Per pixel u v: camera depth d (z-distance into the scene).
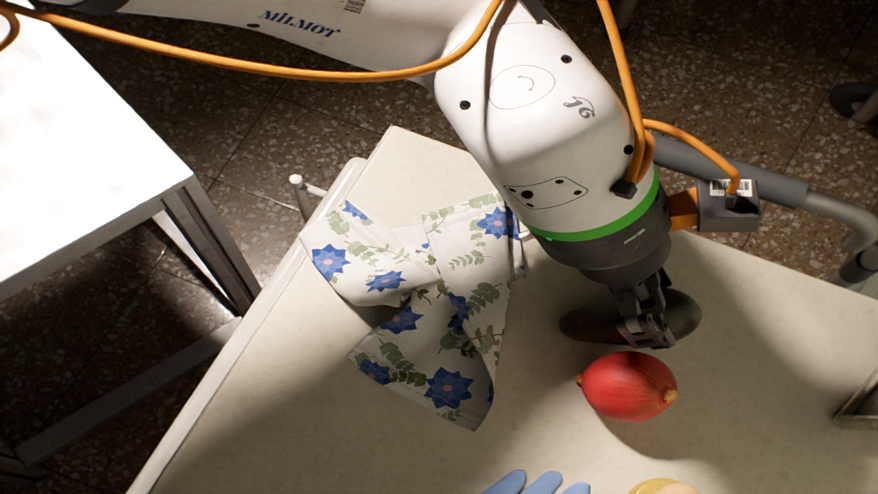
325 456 1.109
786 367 1.135
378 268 1.149
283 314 1.150
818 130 2.177
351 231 1.171
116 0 0.770
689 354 1.139
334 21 0.846
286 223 2.121
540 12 0.901
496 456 1.109
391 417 1.120
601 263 0.941
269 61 2.217
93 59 2.218
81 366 2.041
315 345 1.141
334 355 1.138
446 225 1.154
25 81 1.241
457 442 1.113
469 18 0.883
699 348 1.141
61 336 2.057
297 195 1.322
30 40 1.255
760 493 1.099
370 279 1.133
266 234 2.114
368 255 1.163
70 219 1.195
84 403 2.022
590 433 1.116
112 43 2.228
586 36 2.234
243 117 2.183
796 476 1.104
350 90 2.200
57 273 2.092
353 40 0.863
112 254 2.102
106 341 2.055
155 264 2.097
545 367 1.135
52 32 1.258
